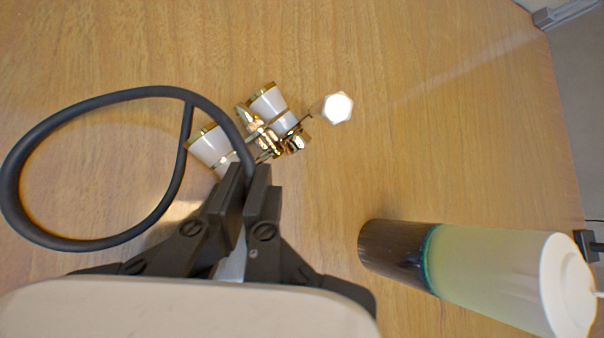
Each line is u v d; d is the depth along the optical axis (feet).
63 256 0.483
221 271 0.601
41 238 0.457
